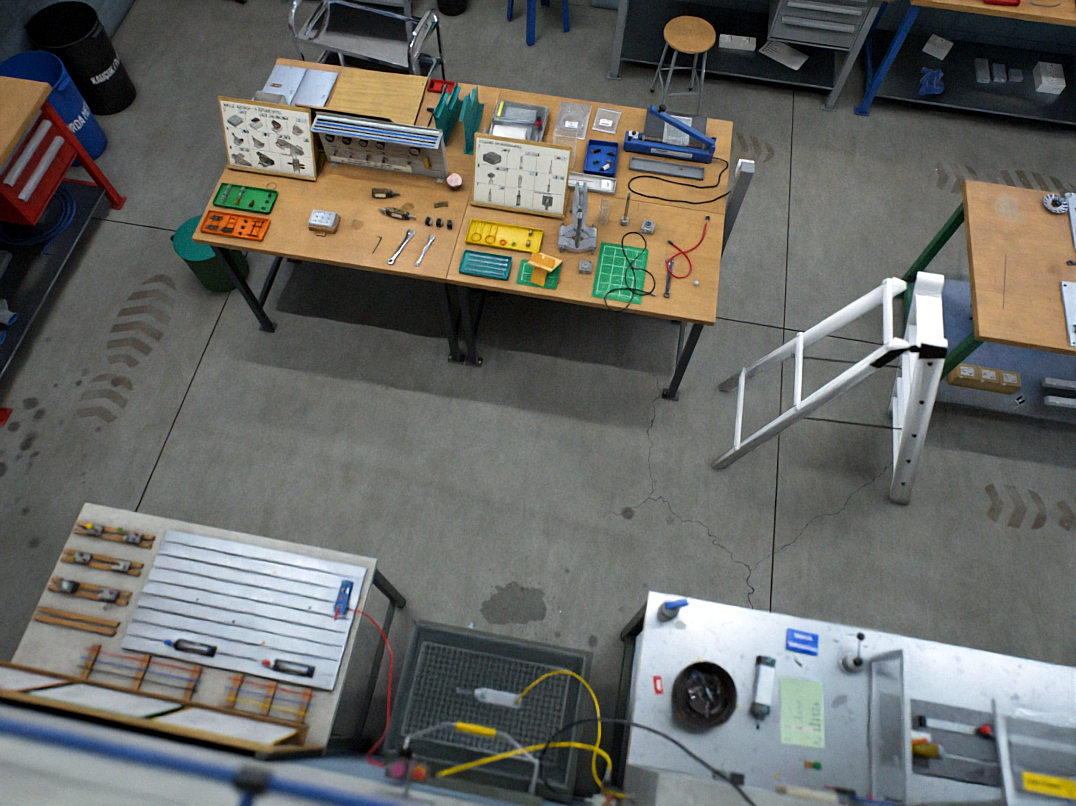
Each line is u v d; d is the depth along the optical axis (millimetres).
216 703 2564
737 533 3662
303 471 3778
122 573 2755
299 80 3753
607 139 3611
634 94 4957
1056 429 3923
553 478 3777
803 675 2531
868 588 3550
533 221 3388
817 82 4792
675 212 3420
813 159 4727
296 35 4176
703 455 3840
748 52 4905
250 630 2665
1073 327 3155
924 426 3078
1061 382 3817
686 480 3780
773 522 3688
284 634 2647
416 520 3674
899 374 3466
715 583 3554
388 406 3942
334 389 3981
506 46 5144
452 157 3550
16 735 1130
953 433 3908
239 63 5046
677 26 4437
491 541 3633
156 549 2796
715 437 3884
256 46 5119
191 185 4579
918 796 2373
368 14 4279
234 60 5058
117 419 3891
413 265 3276
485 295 4015
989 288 3258
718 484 3772
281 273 4302
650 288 3237
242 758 1995
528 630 3451
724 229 3618
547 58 5097
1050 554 3629
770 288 4294
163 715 2327
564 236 3318
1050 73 4757
